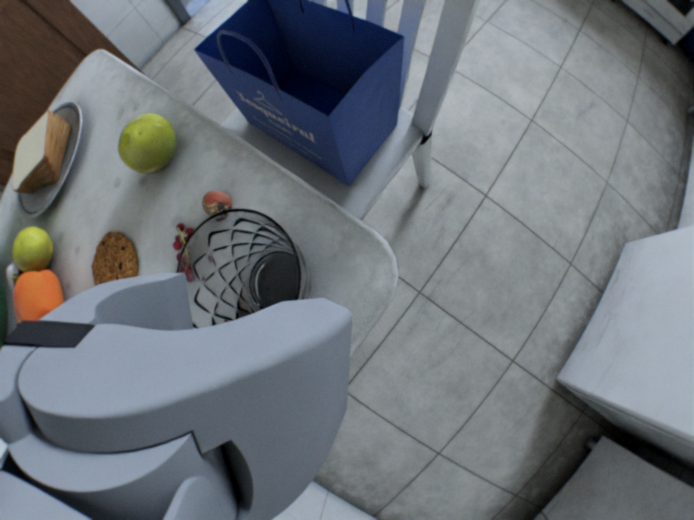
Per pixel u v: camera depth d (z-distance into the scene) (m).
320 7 0.370
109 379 0.054
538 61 1.060
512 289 0.934
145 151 0.254
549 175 0.981
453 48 0.367
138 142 0.248
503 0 1.130
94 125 0.332
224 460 0.081
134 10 0.956
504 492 0.815
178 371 0.063
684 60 1.020
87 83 0.352
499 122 1.026
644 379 0.482
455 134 1.029
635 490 0.448
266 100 0.406
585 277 0.916
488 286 0.943
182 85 1.170
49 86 0.750
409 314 0.949
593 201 0.953
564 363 0.877
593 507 0.531
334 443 0.899
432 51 0.394
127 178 0.309
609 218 0.938
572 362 0.803
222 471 0.074
